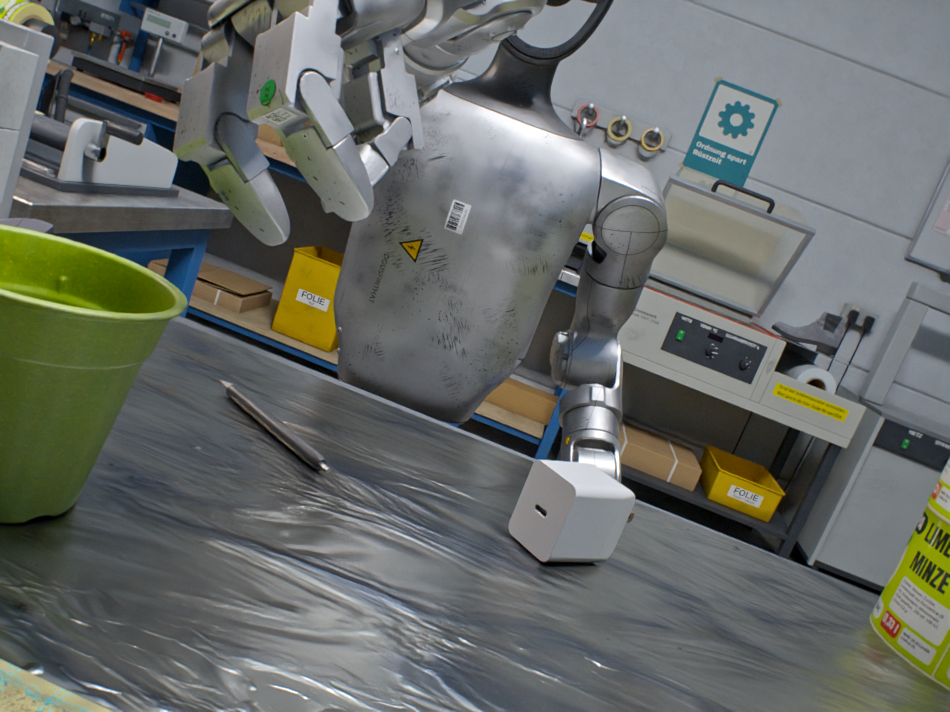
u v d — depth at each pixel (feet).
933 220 11.919
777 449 12.812
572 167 2.387
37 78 2.667
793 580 2.200
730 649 1.652
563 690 1.292
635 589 1.769
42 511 1.196
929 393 12.377
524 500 1.783
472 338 2.452
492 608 1.463
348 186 1.049
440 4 1.268
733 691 1.486
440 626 1.342
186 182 12.323
